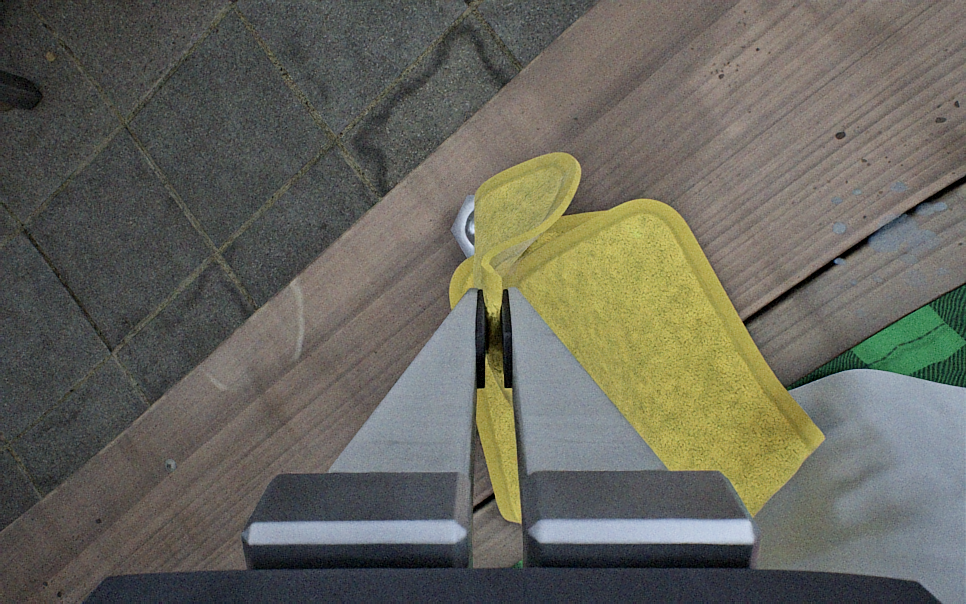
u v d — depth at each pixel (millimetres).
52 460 1402
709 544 66
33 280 1383
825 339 247
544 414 97
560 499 70
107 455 348
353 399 305
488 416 270
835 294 245
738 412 249
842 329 245
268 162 1212
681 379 255
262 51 1198
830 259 246
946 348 236
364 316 300
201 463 331
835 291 245
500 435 272
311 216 1193
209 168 1248
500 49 1075
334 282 304
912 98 235
